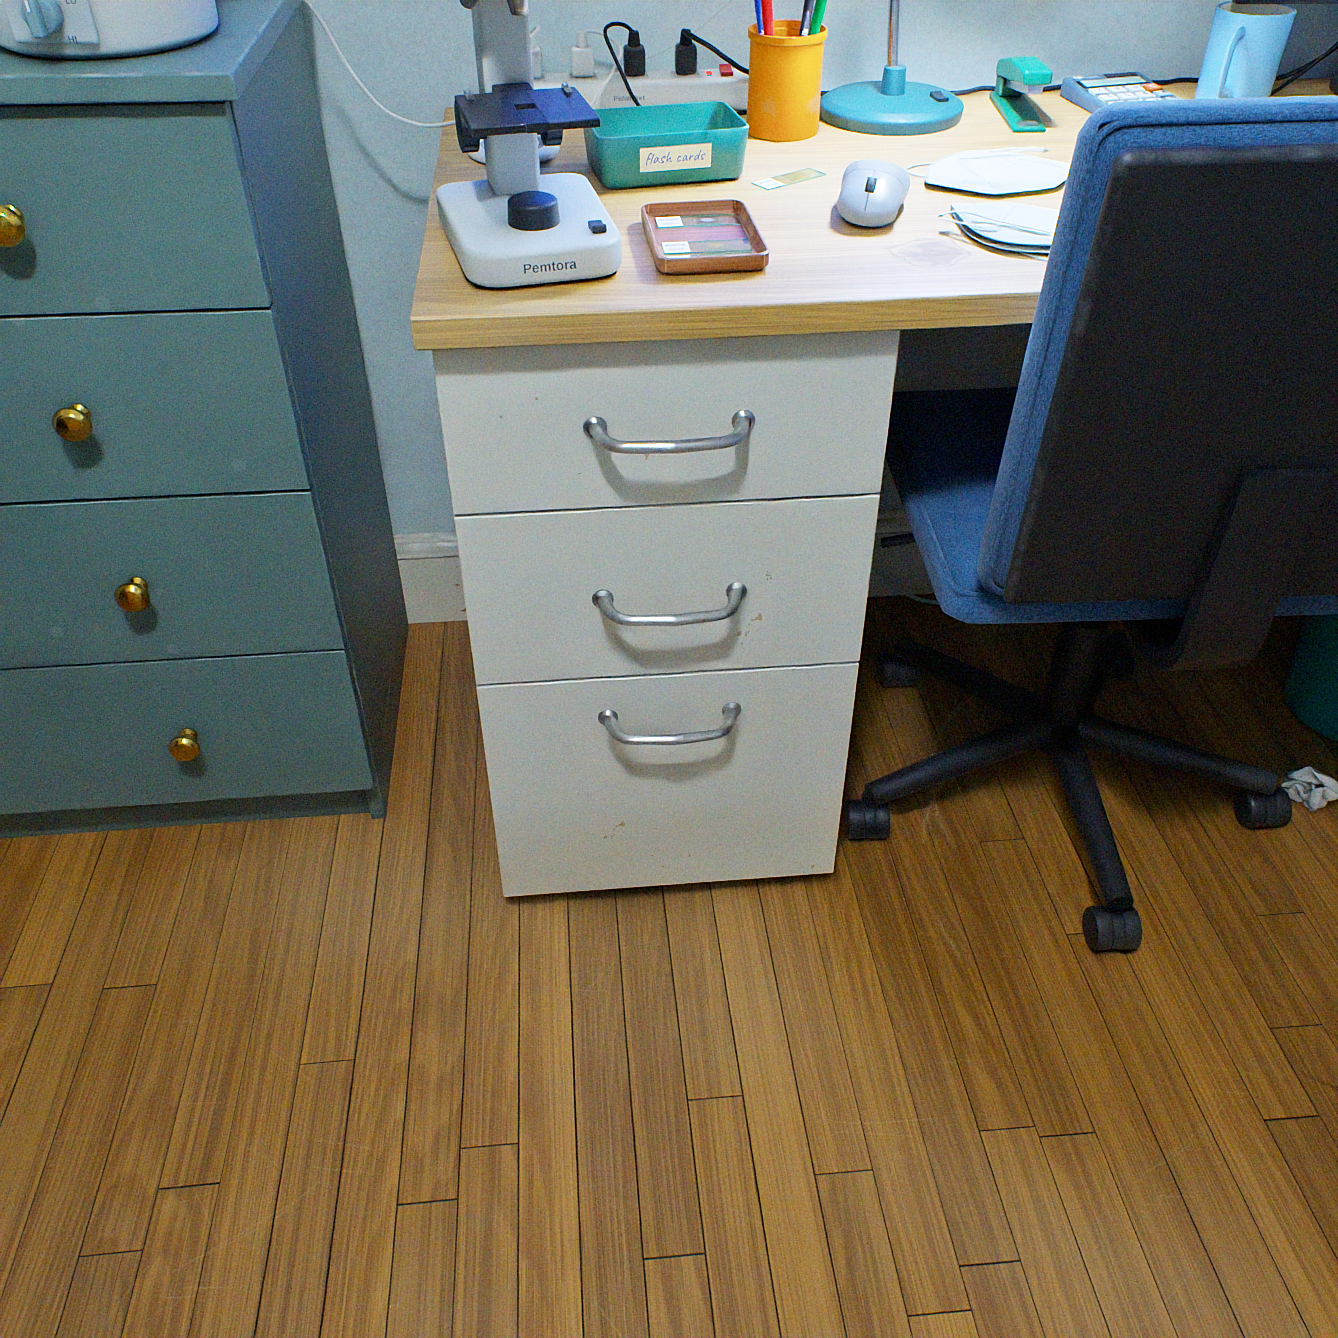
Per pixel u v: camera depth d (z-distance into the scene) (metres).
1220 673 1.773
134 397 1.150
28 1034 1.310
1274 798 1.509
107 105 0.995
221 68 0.984
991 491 1.270
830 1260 1.119
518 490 1.076
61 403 1.148
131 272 1.078
